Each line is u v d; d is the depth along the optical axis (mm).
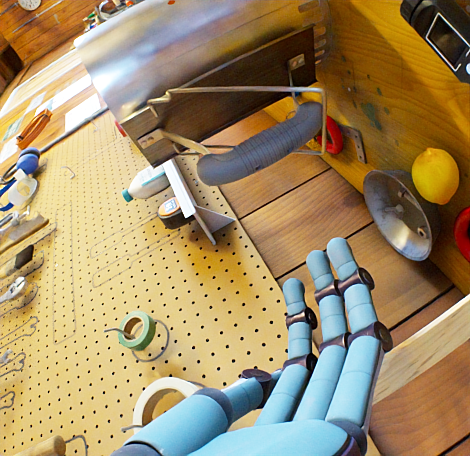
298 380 146
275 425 106
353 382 108
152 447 91
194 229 637
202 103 359
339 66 412
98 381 498
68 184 960
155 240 657
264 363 431
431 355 152
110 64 327
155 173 682
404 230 472
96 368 516
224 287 531
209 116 379
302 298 187
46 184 1028
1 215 1032
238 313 493
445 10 183
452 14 181
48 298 668
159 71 339
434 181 293
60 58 2874
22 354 593
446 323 150
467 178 298
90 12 3807
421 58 269
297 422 100
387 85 343
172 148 394
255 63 344
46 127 1534
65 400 495
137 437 90
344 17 337
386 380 152
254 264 538
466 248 332
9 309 696
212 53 344
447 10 183
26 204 998
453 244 378
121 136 1027
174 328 515
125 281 617
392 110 361
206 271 564
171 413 107
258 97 388
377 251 500
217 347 469
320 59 419
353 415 95
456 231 334
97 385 494
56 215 871
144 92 346
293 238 575
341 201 587
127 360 506
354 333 140
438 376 360
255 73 355
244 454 79
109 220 758
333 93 472
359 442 87
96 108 1382
